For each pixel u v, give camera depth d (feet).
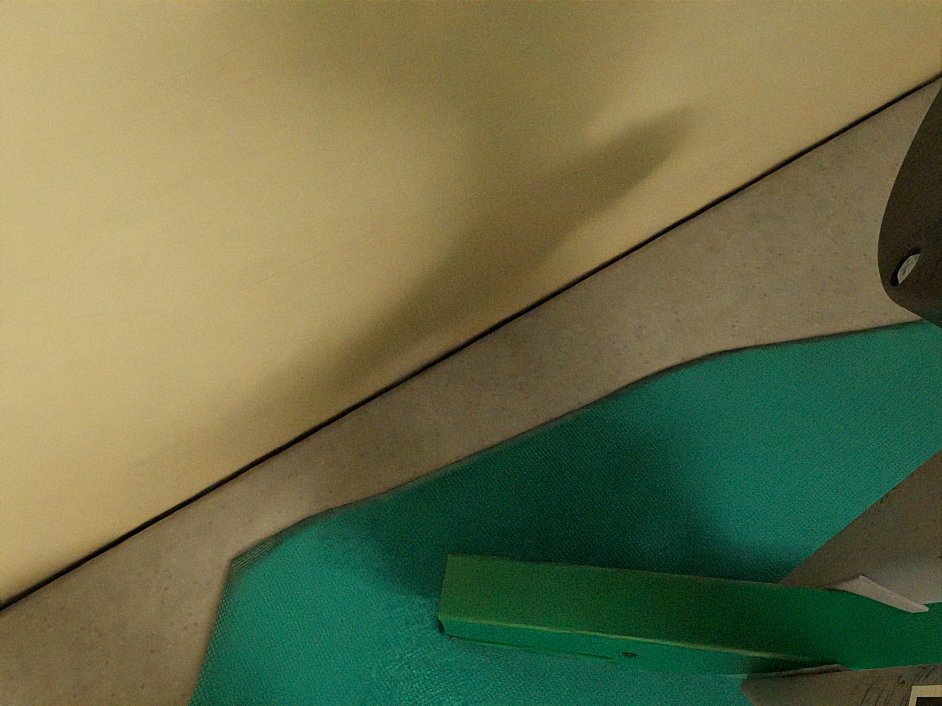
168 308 0.677
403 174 0.710
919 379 1.019
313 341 0.847
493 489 0.960
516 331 1.052
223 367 0.792
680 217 1.131
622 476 0.967
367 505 0.952
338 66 0.572
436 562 0.922
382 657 0.879
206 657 0.880
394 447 0.987
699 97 0.894
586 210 0.957
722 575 0.919
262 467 0.977
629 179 0.955
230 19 0.495
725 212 1.129
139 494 0.899
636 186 0.980
